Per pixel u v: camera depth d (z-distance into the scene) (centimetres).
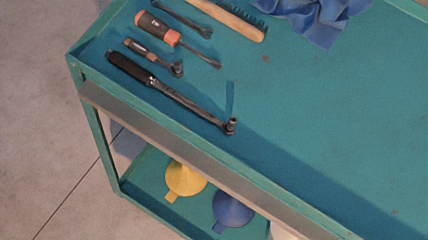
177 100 141.7
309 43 149.0
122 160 229.4
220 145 139.6
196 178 208.6
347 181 136.5
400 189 135.8
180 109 142.8
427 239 131.8
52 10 252.7
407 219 133.4
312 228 134.0
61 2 254.1
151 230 220.0
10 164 229.0
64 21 250.8
